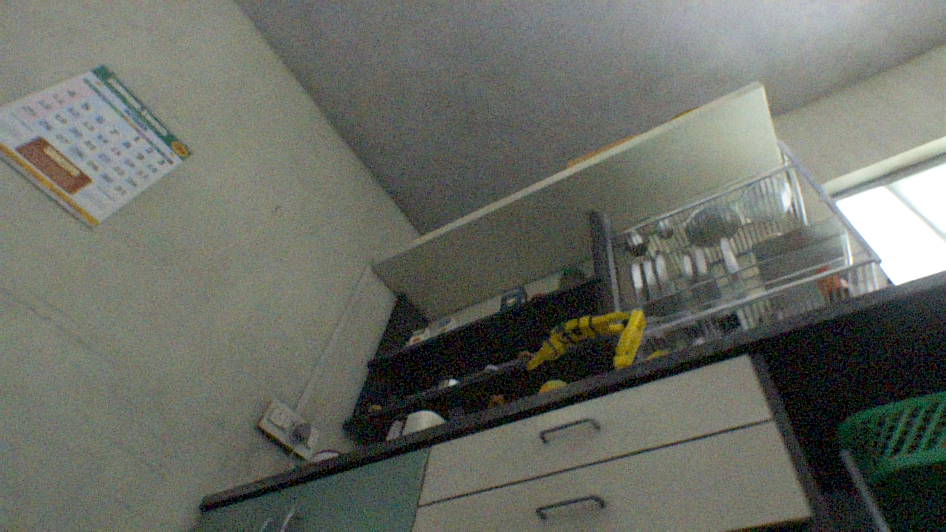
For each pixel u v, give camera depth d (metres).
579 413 0.988
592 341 1.610
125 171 1.547
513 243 2.368
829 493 1.209
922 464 0.731
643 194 2.176
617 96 2.491
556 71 2.429
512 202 2.229
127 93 1.650
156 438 1.371
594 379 1.017
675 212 1.810
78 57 1.549
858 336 0.877
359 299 2.341
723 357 0.925
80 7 1.612
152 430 1.369
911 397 0.973
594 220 2.183
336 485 1.190
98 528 1.192
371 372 2.177
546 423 1.011
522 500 0.907
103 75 1.597
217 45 2.097
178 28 1.942
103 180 1.480
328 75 2.487
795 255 1.515
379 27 2.338
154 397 1.403
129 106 1.640
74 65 1.529
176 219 1.652
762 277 1.572
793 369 0.937
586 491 0.858
